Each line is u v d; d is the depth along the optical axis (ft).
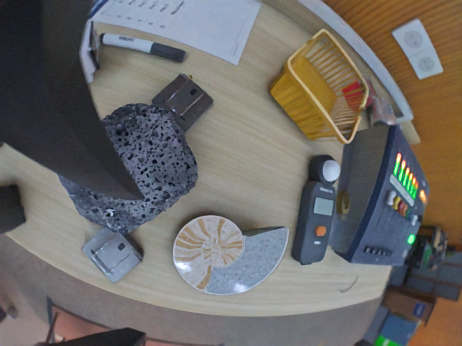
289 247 0.884
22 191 0.482
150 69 0.700
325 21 0.854
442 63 0.562
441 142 1.241
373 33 0.821
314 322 4.724
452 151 1.183
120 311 2.971
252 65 0.866
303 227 0.843
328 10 0.778
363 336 6.309
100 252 0.555
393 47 0.811
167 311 3.321
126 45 0.628
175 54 0.687
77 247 0.568
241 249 0.700
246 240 0.701
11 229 0.399
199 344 3.470
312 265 0.938
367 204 0.863
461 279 3.472
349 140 0.700
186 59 0.754
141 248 0.651
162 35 0.714
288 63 0.608
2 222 0.329
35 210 0.505
